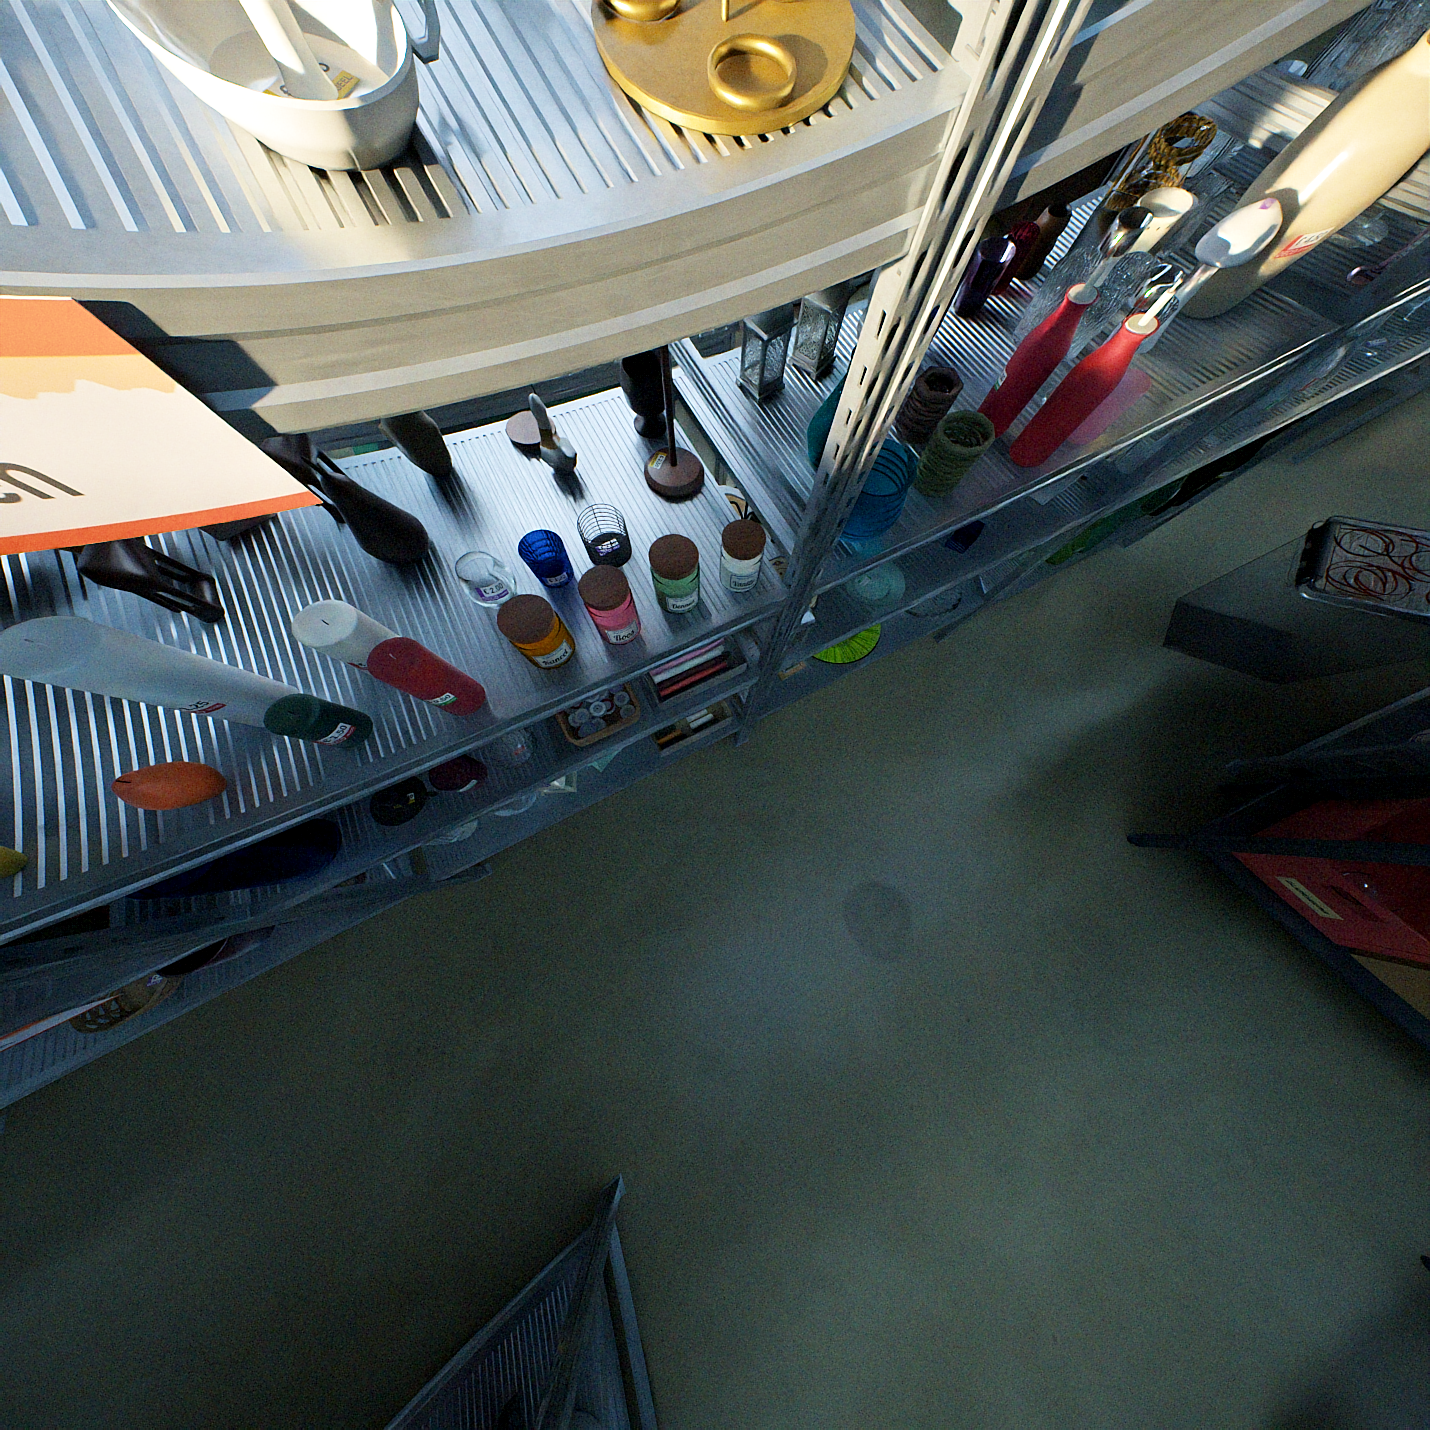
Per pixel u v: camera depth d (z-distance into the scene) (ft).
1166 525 6.993
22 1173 4.125
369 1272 3.885
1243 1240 4.200
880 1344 3.840
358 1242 3.934
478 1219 3.964
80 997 2.391
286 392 0.668
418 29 0.767
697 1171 4.077
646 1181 4.047
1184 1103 4.456
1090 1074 4.471
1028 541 3.654
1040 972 4.739
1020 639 6.221
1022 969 4.739
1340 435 7.074
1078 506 3.802
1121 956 4.837
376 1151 4.095
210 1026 4.389
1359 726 5.385
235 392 0.655
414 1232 3.944
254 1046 4.336
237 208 0.613
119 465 0.667
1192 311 2.807
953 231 0.941
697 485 2.290
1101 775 5.542
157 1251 3.959
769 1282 3.897
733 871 4.957
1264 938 4.984
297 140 0.614
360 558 2.074
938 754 5.560
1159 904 5.040
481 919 4.703
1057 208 2.826
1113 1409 3.858
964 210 0.921
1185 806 5.445
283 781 1.709
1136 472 3.581
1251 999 4.782
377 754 1.750
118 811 1.658
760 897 4.870
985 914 4.908
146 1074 4.289
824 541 1.774
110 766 1.710
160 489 0.700
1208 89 1.048
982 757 5.568
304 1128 4.148
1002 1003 4.621
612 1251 3.719
